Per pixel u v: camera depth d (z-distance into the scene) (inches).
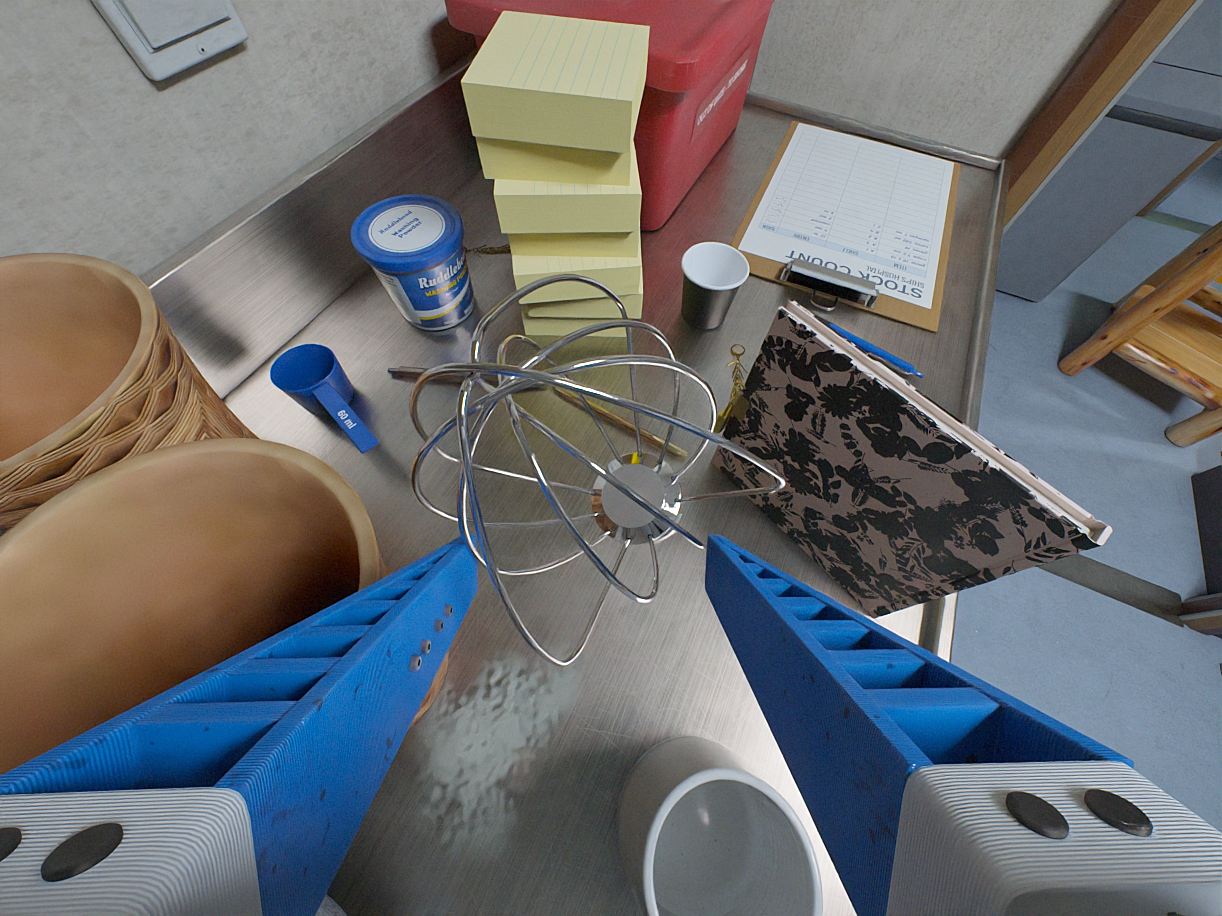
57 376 10.33
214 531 8.27
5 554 6.41
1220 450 60.32
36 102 10.25
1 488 7.14
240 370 15.67
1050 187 60.25
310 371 15.54
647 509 4.34
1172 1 19.55
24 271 9.12
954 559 9.46
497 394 3.62
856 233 20.90
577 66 11.18
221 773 2.18
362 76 16.37
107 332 10.16
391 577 3.86
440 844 10.25
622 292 15.38
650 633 12.53
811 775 2.76
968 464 8.02
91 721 6.89
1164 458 59.39
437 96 18.39
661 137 16.91
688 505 14.37
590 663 12.11
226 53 12.80
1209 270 50.06
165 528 7.74
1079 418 61.93
